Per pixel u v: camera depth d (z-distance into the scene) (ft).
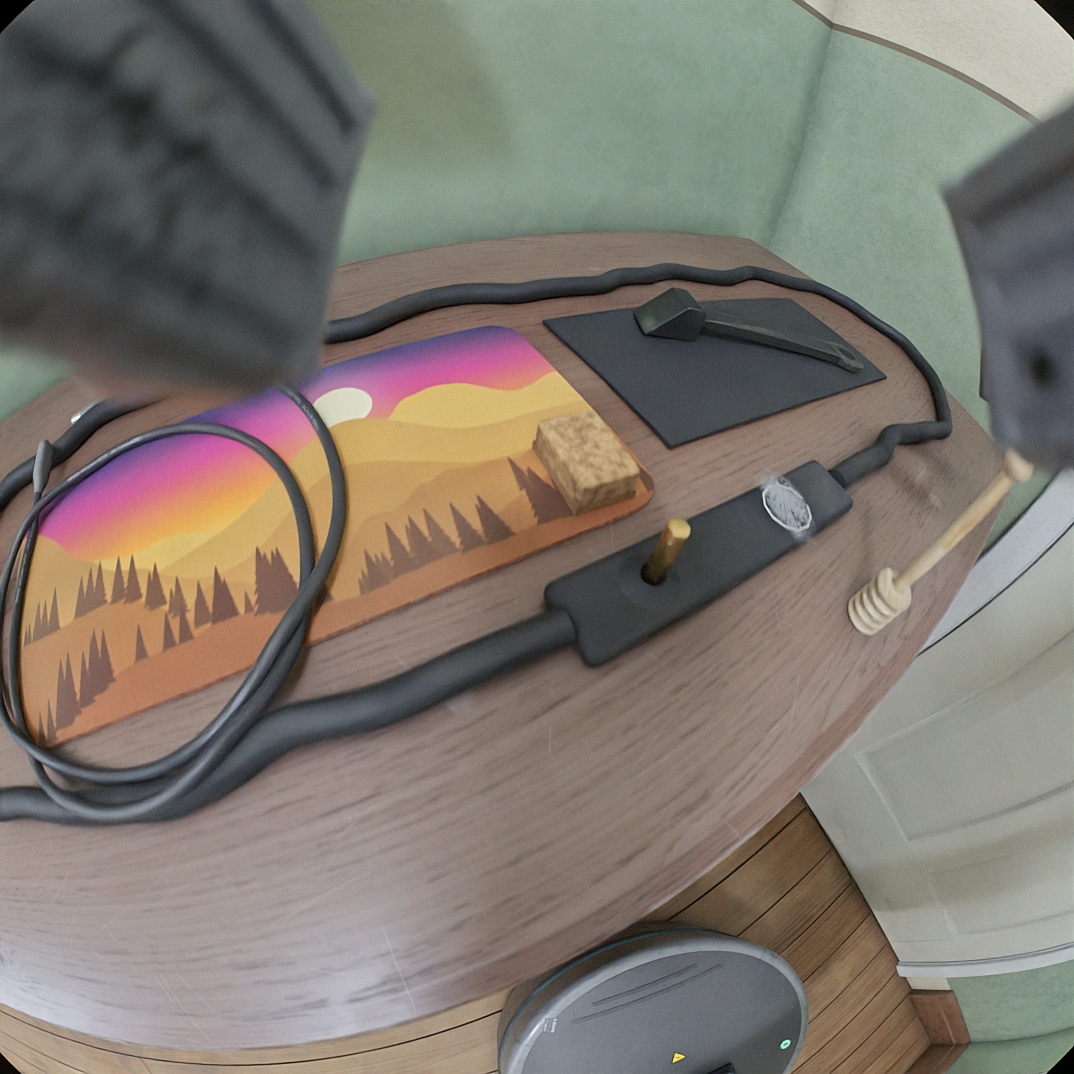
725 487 0.707
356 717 0.420
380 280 1.004
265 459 0.618
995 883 1.218
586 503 0.617
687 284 1.162
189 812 0.344
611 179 1.254
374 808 0.408
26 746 0.294
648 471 0.706
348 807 0.405
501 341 0.852
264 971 0.277
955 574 0.669
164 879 0.306
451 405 0.731
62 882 0.241
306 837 0.378
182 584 0.504
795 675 0.534
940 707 1.709
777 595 0.602
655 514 0.659
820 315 1.232
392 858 0.381
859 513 0.718
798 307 1.204
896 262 1.282
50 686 0.379
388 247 1.140
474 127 0.940
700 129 1.170
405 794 0.421
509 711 0.485
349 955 0.312
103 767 0.357
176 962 0.247
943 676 1.676
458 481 0.642
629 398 0.789
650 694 0.509
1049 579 1.062
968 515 0.390
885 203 1.173
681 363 0.881
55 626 0.427
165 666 0.441
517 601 0.560
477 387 0.763
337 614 0.514
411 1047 1.670
